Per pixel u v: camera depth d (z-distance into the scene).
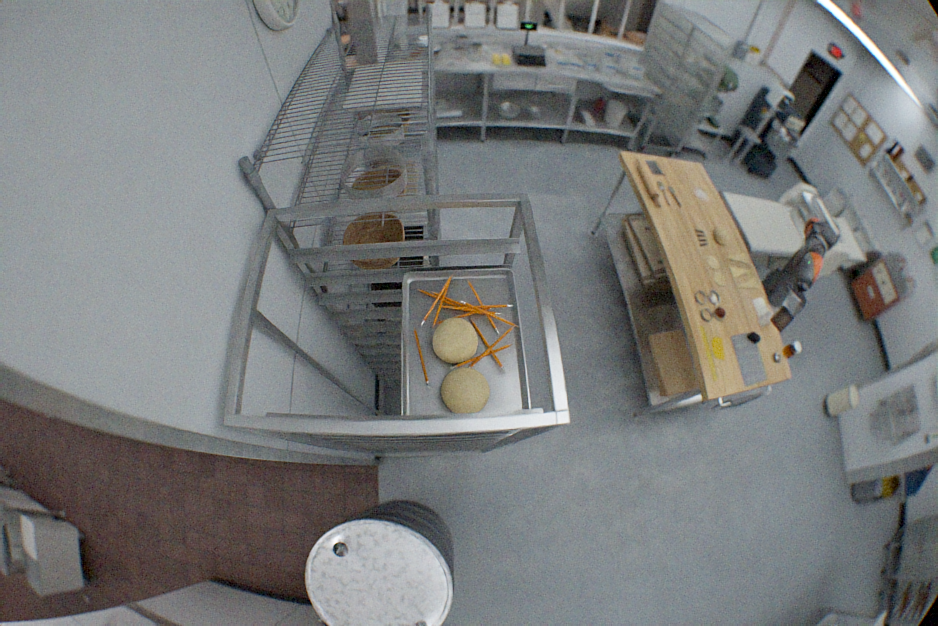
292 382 0.994
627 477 2.037
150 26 0.303
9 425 1.837
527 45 2.733
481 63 2.697
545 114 3.349
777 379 1.406
